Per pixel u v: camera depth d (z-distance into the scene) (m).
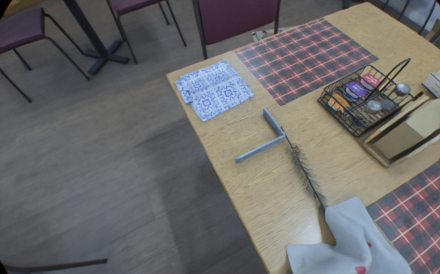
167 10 2.190
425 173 0.465
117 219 1.149
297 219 0.427
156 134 1.420
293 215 0.431
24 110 1.563
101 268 1.033
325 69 0.639
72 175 1.288
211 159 0.502
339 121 0.537
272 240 0.409
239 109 0.573
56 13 2.240
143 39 1.952
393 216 0.422
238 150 0.511
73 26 2.099
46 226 1.140
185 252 1.058
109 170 1.297
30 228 1.136
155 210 1.168
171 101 1.561
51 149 1.385
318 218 0.427
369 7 0.806
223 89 0.591
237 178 0.475
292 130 0.534
